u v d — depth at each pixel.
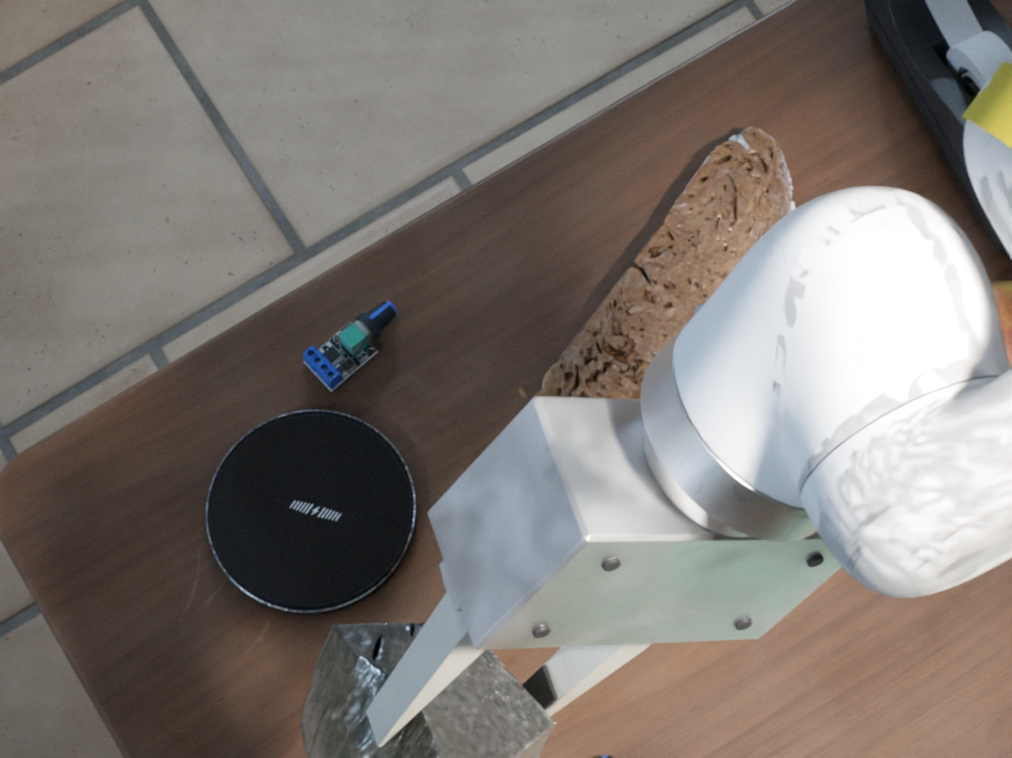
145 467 1.279
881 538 0.782
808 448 0.795
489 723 0.975
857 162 1.312
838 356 0.785
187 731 1.233
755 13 2.179
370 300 1.302
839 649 1.228
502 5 2.193
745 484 0.829
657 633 0.916
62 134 2.177
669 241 1.285
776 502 0.832
